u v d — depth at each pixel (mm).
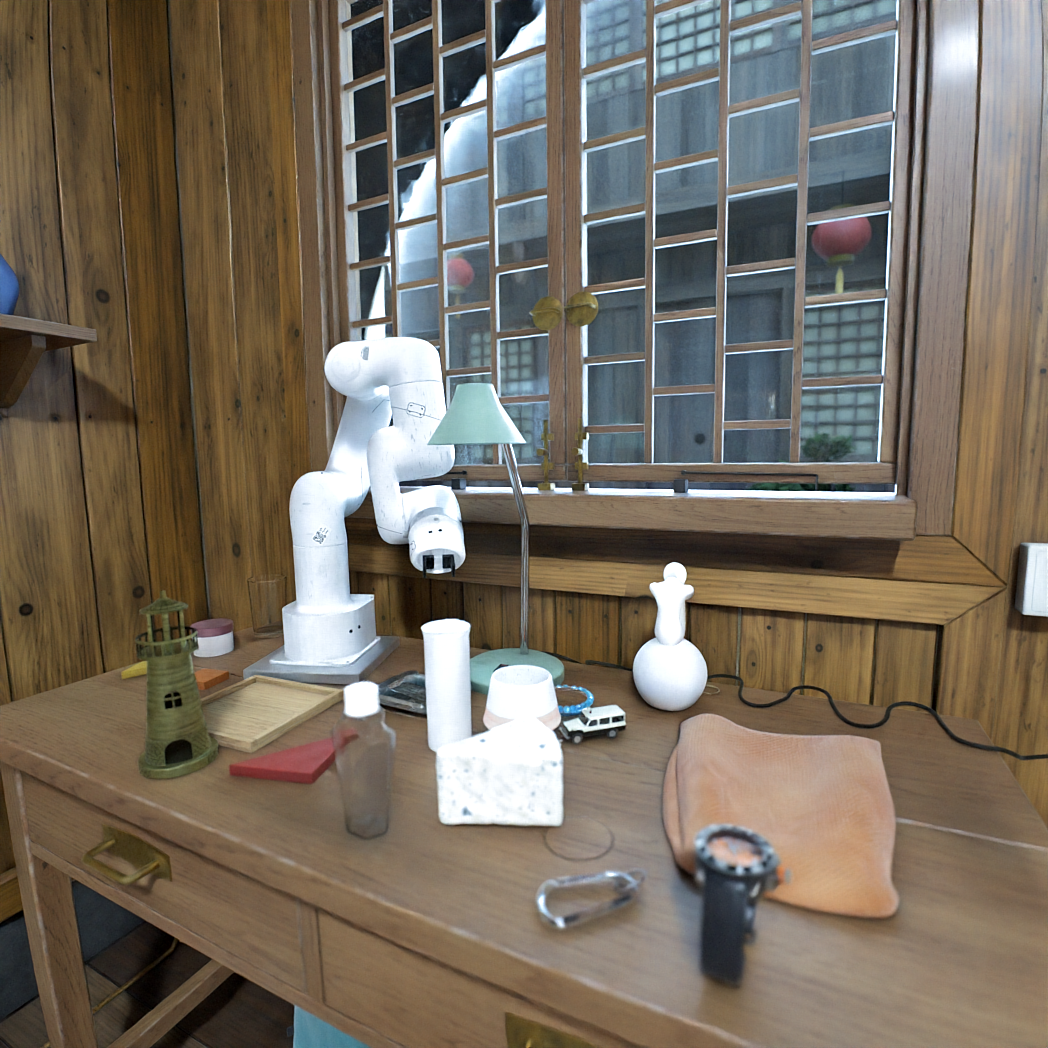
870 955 357
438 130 1035
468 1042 430
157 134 1259
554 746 496
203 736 601
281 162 1137
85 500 1172
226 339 1293
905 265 753
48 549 1108
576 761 602
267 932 522
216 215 1264
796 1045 302
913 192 723
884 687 803
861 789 474
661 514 822
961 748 608
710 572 872
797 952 361
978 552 720
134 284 1233
